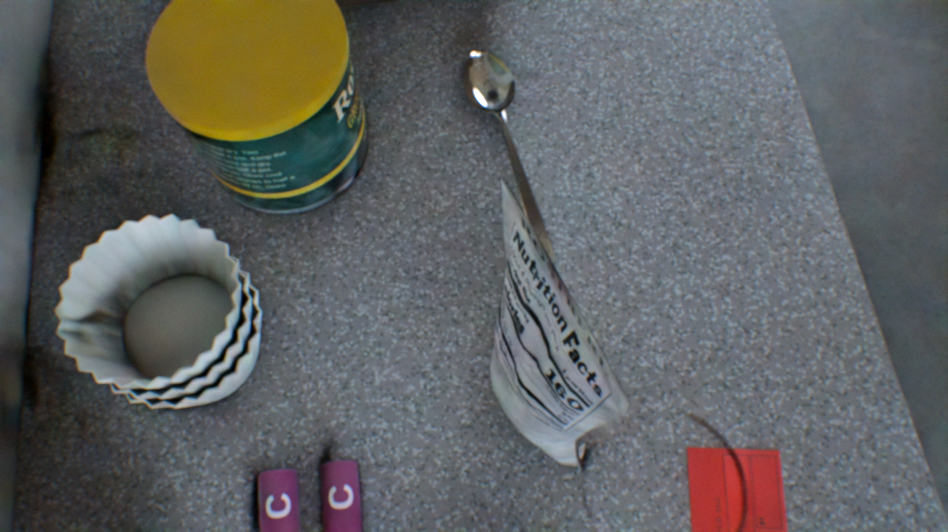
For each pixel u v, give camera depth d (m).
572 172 0.672
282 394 0.611
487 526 0.569
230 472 0.590
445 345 0.620
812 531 0.559
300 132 0.576
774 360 0.605
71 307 0.538
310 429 0.600
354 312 0.633
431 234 0.656
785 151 0.671
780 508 0.565
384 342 0.623
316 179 0.632
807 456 0.578
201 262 0.582
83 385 0.620
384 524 0.572
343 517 0.551
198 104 0.559
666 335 0.616
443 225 0.658
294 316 0.634
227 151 0.581
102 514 0.583
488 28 0.730
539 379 0.476
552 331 0.446
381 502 0.578
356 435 0.597
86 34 0.746
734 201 0.656
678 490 0.573
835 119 1.722
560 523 0.568
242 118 0.553
